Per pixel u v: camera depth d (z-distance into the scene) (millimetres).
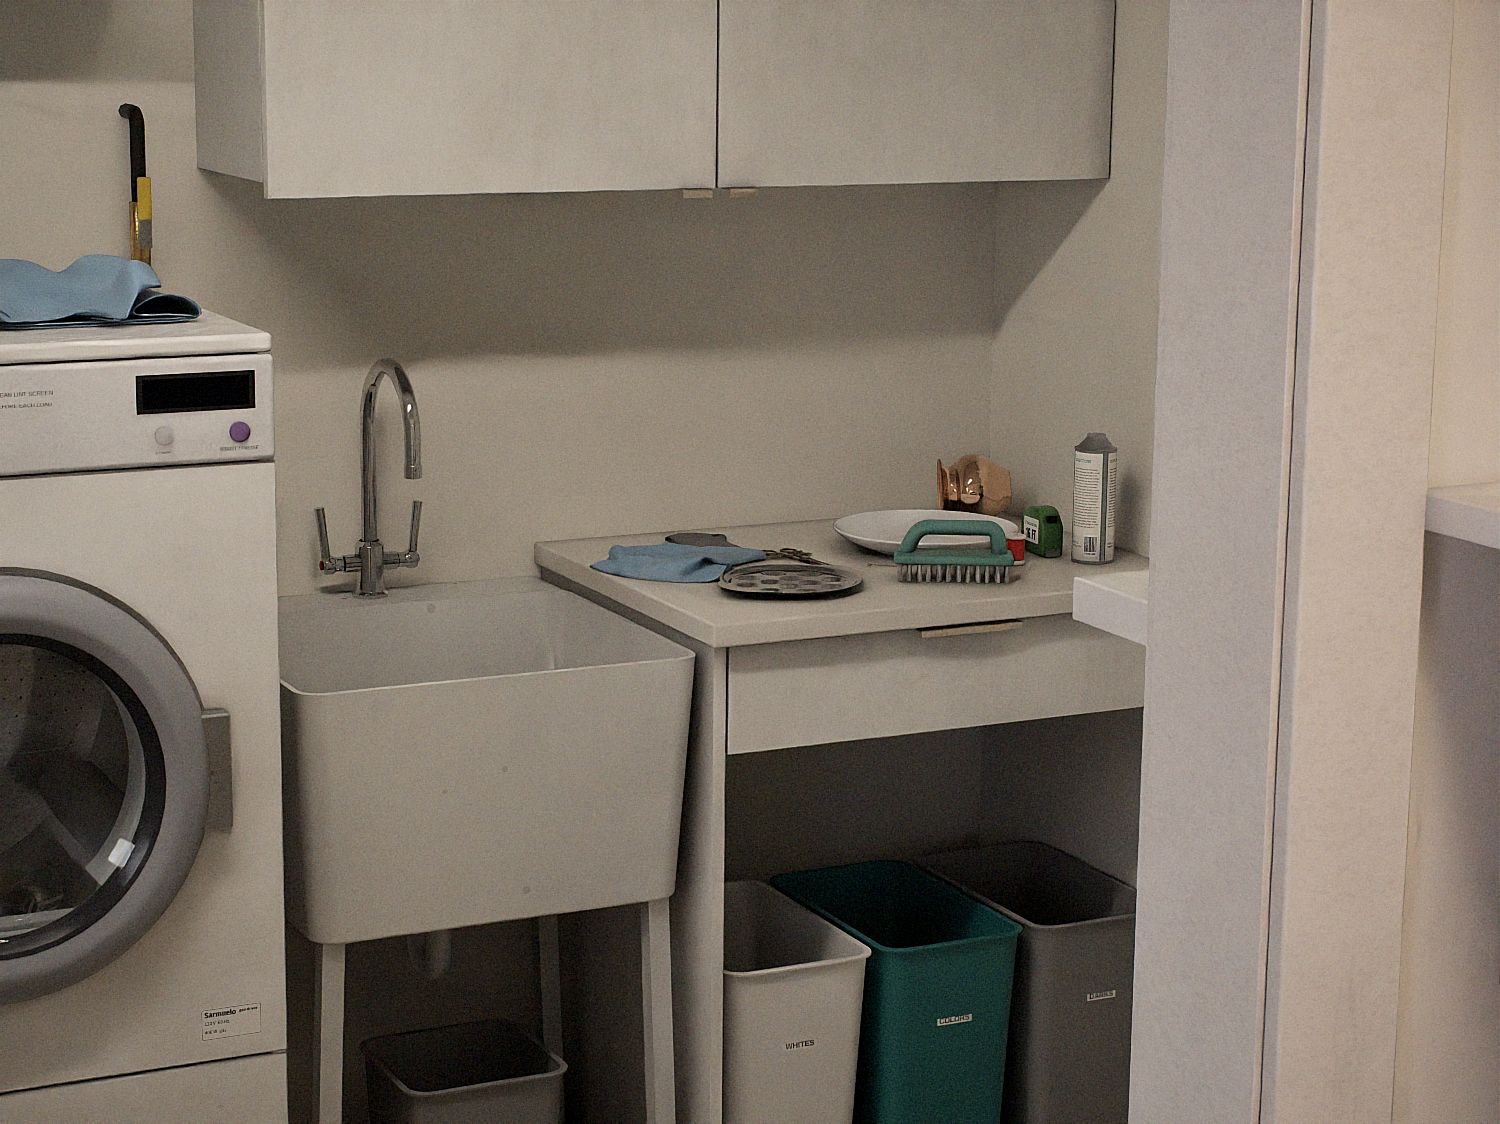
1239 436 1686
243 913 3550
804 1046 4163
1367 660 1684
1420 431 1671
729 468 4597
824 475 4674
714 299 4534
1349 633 1675
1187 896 1770
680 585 4163
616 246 4446
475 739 3833
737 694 3977
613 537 4511
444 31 3922
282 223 4212
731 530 4578
